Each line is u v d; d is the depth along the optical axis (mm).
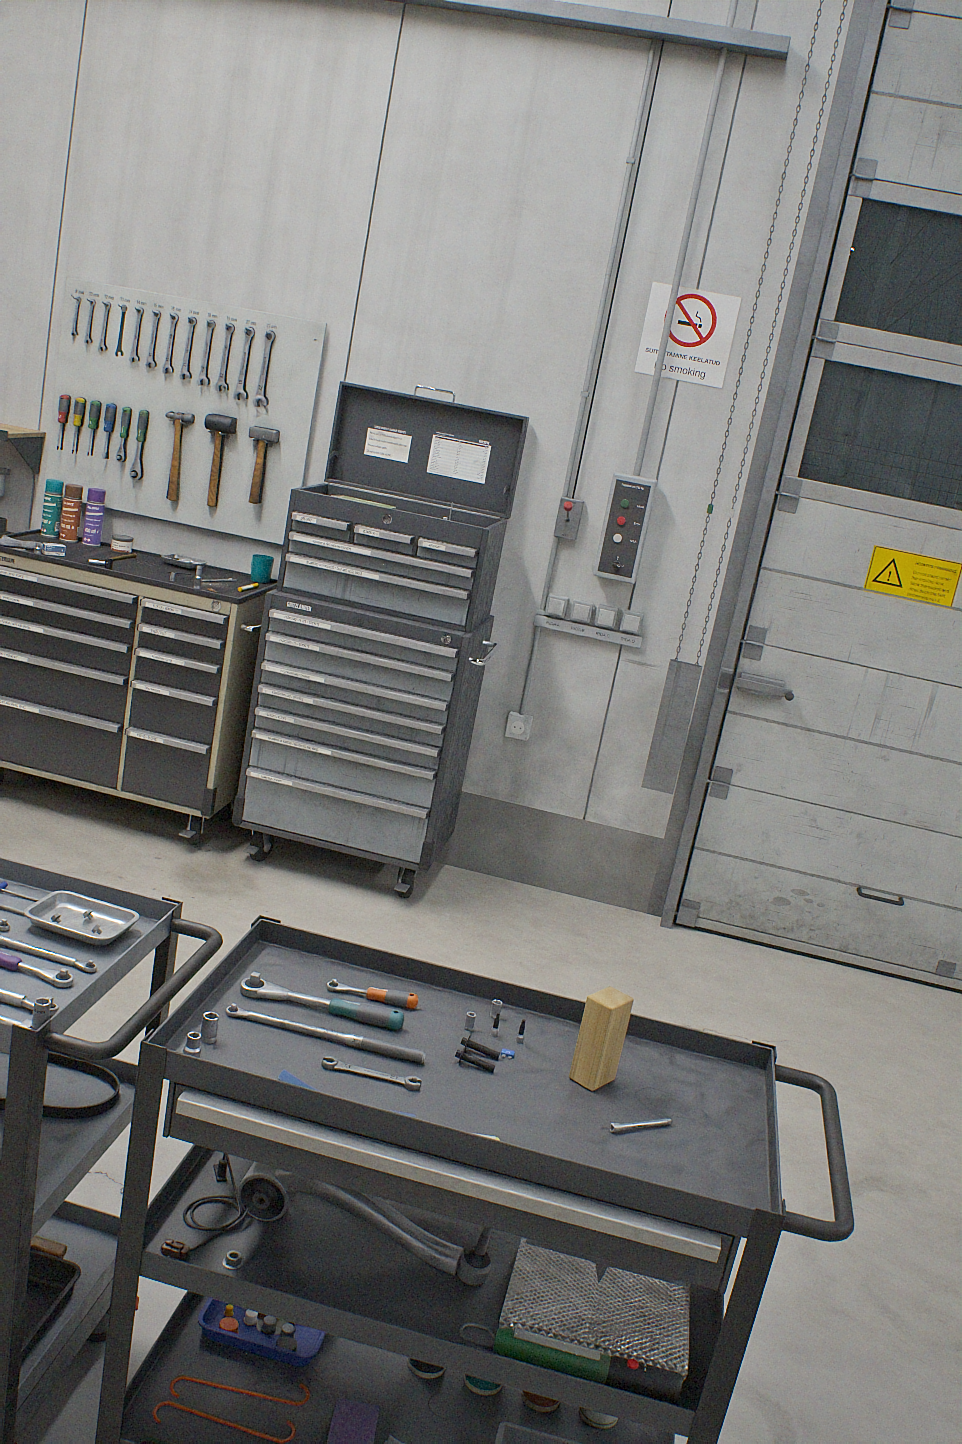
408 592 4297
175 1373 2069
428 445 4581
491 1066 1879
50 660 4511
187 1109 1694
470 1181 1640
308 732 4403
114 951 2064
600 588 4606
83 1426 2168
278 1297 1765
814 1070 3889
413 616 4311
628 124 4246
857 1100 3757
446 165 4383
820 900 4651
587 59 4224
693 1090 1936
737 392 4372
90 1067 2278
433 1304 1851
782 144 4172
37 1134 1792
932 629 4371
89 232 4665
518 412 4523
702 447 4433
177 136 4529
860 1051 4063
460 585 4259
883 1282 2951
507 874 4911
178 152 4541
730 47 4085
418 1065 1865
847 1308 2839
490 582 4470
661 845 4773
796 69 4113
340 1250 1927
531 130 4307
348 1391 2101
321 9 4343
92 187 4626
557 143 4301
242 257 4582
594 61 4222
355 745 4381
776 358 4321
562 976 4203
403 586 4295
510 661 4726
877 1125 3638
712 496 4463
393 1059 1868
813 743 4532
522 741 4784
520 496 4587
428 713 4308
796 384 4243
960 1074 4029
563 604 4592
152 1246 1858
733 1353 1649
